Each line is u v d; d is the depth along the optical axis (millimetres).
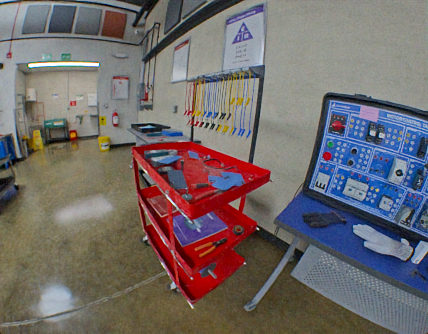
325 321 503
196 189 552
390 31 342
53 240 811
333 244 350
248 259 1056
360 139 442
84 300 516
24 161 2031
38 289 411
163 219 784
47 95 3241
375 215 409
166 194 479
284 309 642
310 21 678
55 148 3184
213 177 646
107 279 710
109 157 2977
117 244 1016
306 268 519
